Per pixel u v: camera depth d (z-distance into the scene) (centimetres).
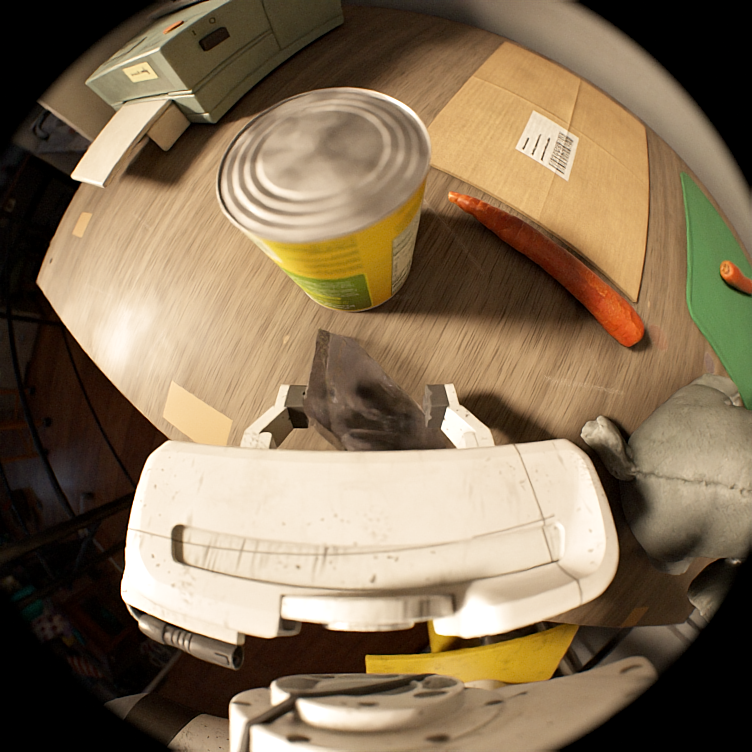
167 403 19.0
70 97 10.3
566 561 7.2
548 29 12.7
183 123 18.1
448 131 17.3
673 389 15.9
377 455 11.1
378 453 11.2
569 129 16.4
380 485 10.1
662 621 14.1
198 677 112.7
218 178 8.3
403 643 102.8
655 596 14.9
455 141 17.3
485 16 15.6
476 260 17.5
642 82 10.7
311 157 8.0
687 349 15.7
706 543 6.2
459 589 7.1
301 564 8.1
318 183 8.0
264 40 14.2
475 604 6.4
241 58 14.4
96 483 117.5
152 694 5.5
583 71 16.2
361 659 104.1
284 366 18.3
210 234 19.0
